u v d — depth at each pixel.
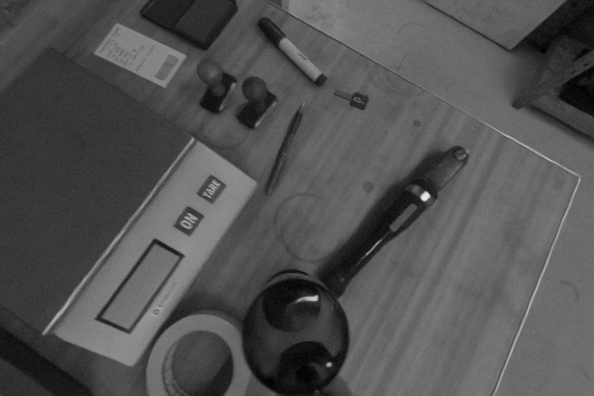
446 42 1.491
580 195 1.333
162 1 0.415
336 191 0.366
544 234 0.364
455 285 0.346
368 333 0.330
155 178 0.297
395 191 0.369
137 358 0.298
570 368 1.166
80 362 0.312
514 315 0.341
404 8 1.528
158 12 0.411
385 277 0.345
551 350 1.178
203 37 0.392
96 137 0.305
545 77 1.339
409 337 0.331
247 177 0.340
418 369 0.324
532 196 0.375
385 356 0.325
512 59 1.484
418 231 0.358
